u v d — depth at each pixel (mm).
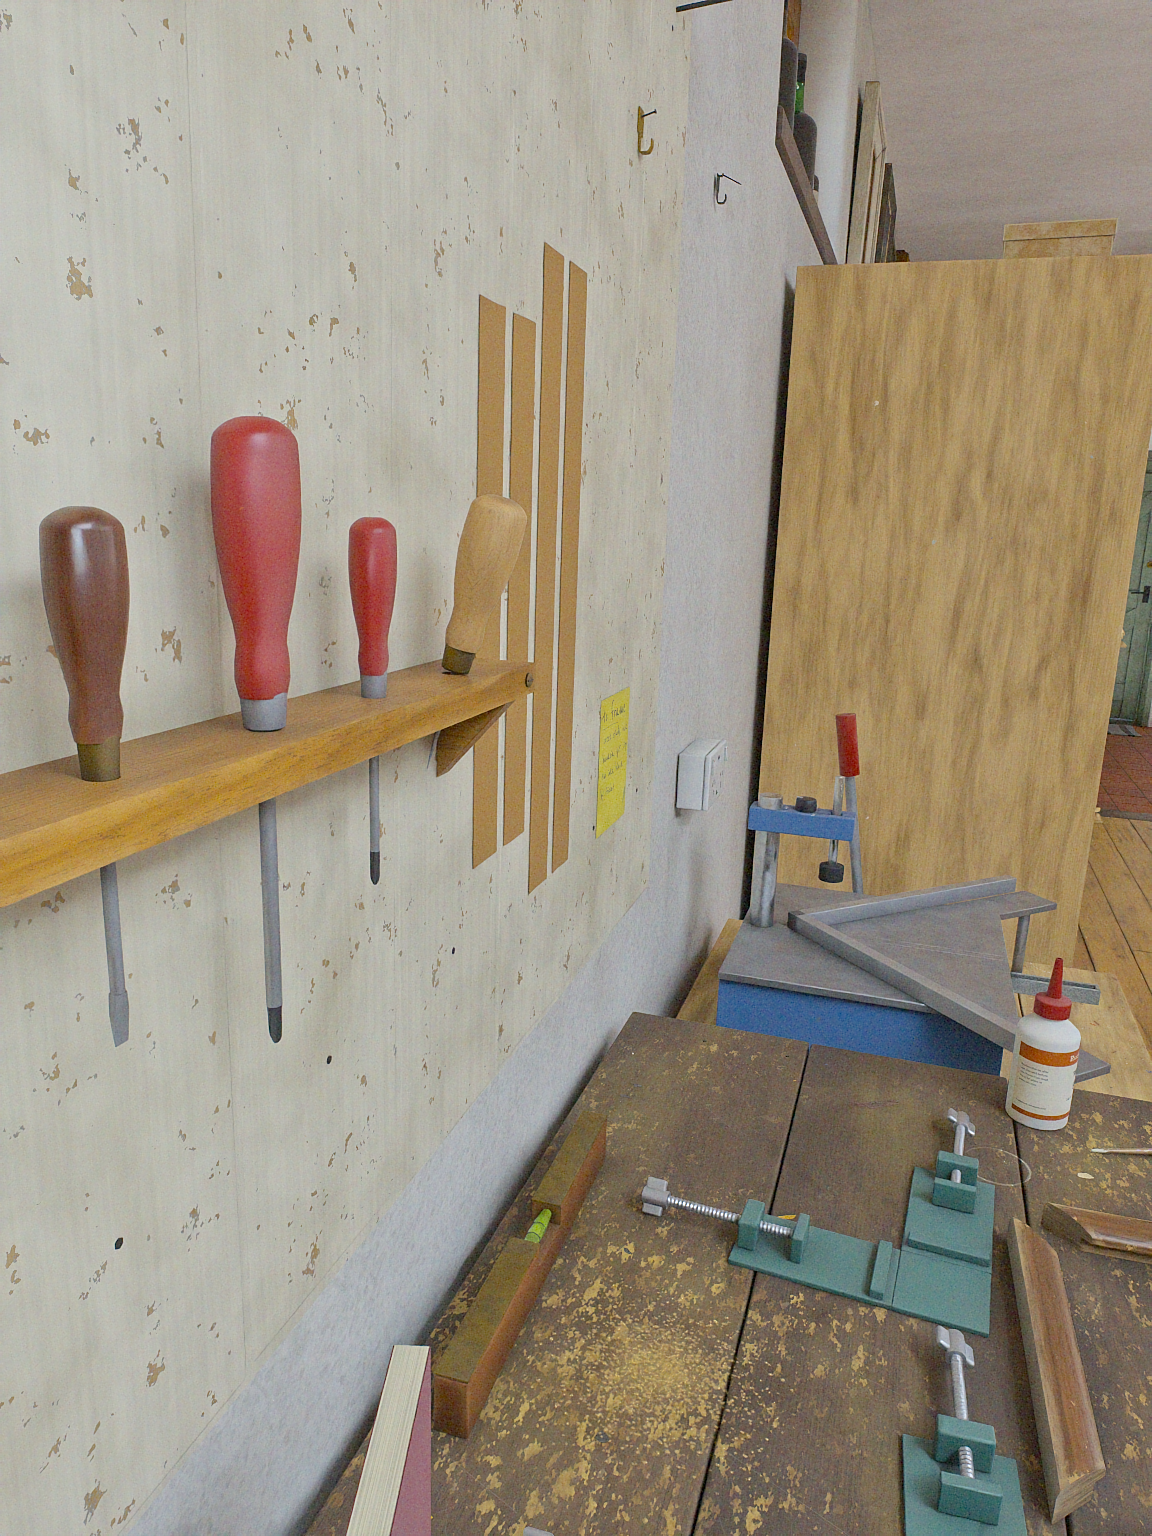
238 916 421
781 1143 923
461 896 637
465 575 503
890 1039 1236
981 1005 1206
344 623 475
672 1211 827
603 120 737
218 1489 512
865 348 1776
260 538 348
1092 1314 729
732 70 1270
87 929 342
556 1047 987
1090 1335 709
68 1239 347
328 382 443
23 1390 334
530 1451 608
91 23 304
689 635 1365
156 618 358
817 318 1790
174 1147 396
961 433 1756
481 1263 762
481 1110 812
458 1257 795
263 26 378
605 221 763
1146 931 3927
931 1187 860
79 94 303
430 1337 691
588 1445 613
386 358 486
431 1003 611
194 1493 493
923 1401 651
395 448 504
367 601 431
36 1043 326
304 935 470
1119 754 7141
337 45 423
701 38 1116
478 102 548
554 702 765
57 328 305
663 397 971
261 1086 449
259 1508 551
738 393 1518
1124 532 1710
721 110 1237
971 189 4096
